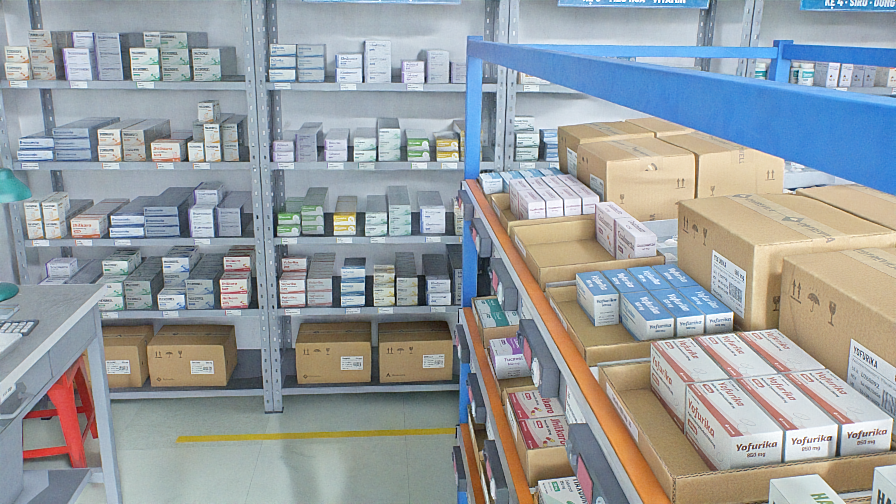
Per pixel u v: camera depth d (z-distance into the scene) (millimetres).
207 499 2763
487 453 1456
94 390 2519
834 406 713
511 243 1475
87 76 2933
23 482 2510
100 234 3124
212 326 3521
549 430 1414
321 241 3182
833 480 685
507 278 1281
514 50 1304
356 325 3554
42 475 2550
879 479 590
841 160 380
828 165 392
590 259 1382
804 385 755
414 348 3392
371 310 3287
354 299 3281
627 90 709
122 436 3175
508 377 1771
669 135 1766
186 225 3254
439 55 3059
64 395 2766
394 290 3496
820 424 685
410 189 3616
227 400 3491
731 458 682
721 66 3577
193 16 3318
